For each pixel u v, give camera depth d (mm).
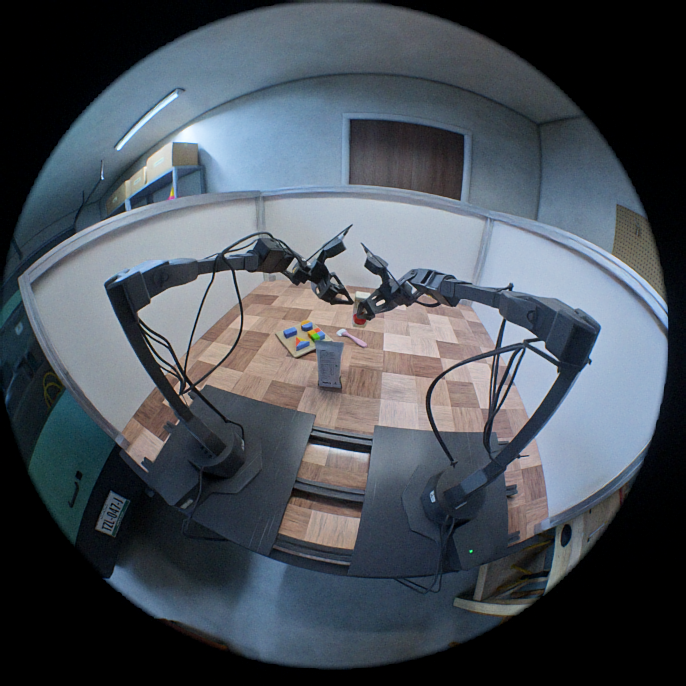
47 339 133
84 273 253
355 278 1257
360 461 451
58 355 172
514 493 277
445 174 1107
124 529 284
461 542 196
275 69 552
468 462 383
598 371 203
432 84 592
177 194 1223
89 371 300
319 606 363
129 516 370
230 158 1312
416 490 343
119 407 409
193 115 904
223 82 546
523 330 605
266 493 346
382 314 1013
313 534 300
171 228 551
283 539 267
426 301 1151
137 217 367
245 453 412
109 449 422
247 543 243
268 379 666
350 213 1028
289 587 464
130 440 389
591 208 327
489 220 806
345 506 357
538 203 902
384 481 376
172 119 782
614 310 148
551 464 284
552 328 115
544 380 442
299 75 690
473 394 601
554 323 112
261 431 474
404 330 905
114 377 400
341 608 352
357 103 887
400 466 403
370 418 555
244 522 282
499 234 766
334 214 1049
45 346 125
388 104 843
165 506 698
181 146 1010
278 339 841
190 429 278
